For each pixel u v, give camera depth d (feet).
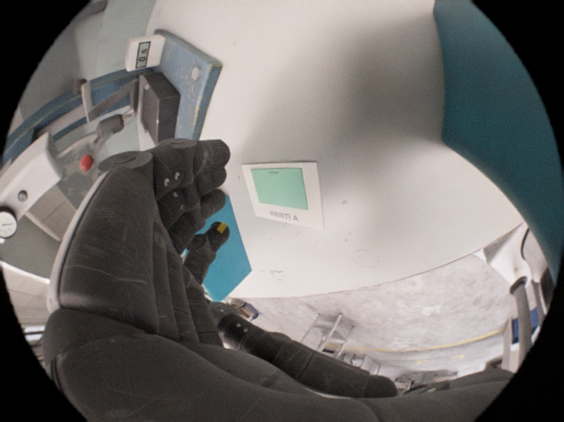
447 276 2.388
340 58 0.248
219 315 0.329
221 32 0.327
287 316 8.835
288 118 0.405
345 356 7.935
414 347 3.930
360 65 0.235
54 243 0.790
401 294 3.429
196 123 0.569
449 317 2.571
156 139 0.616
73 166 0.847
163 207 0.230
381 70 0.218
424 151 0.252
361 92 0.271
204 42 0.378
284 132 0.434
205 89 0.448
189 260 0.364
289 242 0.663
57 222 0.868
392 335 4.377
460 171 0.211
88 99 0.237
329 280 0.637
